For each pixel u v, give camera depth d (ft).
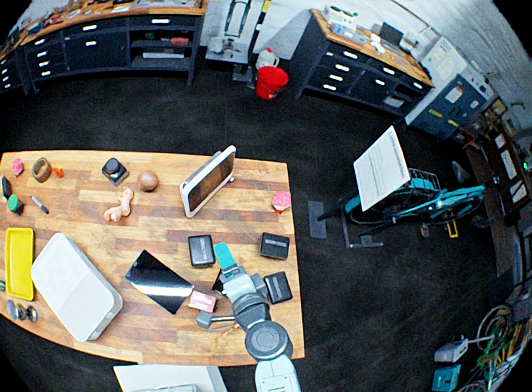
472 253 8.146
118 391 3.457
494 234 9.576
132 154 2.935
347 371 5.011
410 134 9.706
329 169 7.354
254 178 3.276
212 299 2.340
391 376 5.142
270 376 1.009
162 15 4.782
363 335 5.527
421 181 4.691
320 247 6.237
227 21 5.890
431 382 5.219
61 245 1.923
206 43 8.262
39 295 1.846
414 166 8.820
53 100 5.691
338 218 6.740
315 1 6.674
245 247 2.875
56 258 1.841
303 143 7.484
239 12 7.112
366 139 8.479
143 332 2.164
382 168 4.152
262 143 7.056
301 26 7.794
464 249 8.026
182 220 2.797
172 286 2.441
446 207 6.296
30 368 2.447
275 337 1.154
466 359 5.881
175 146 6.274
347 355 5.204
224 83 7.691
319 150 7.553
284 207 3.033
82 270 1.918
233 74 7.938
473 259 8.032
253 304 1.360
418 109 8.637
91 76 6.464
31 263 1.869
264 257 2.887
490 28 3.838
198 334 2.331
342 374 4.951
